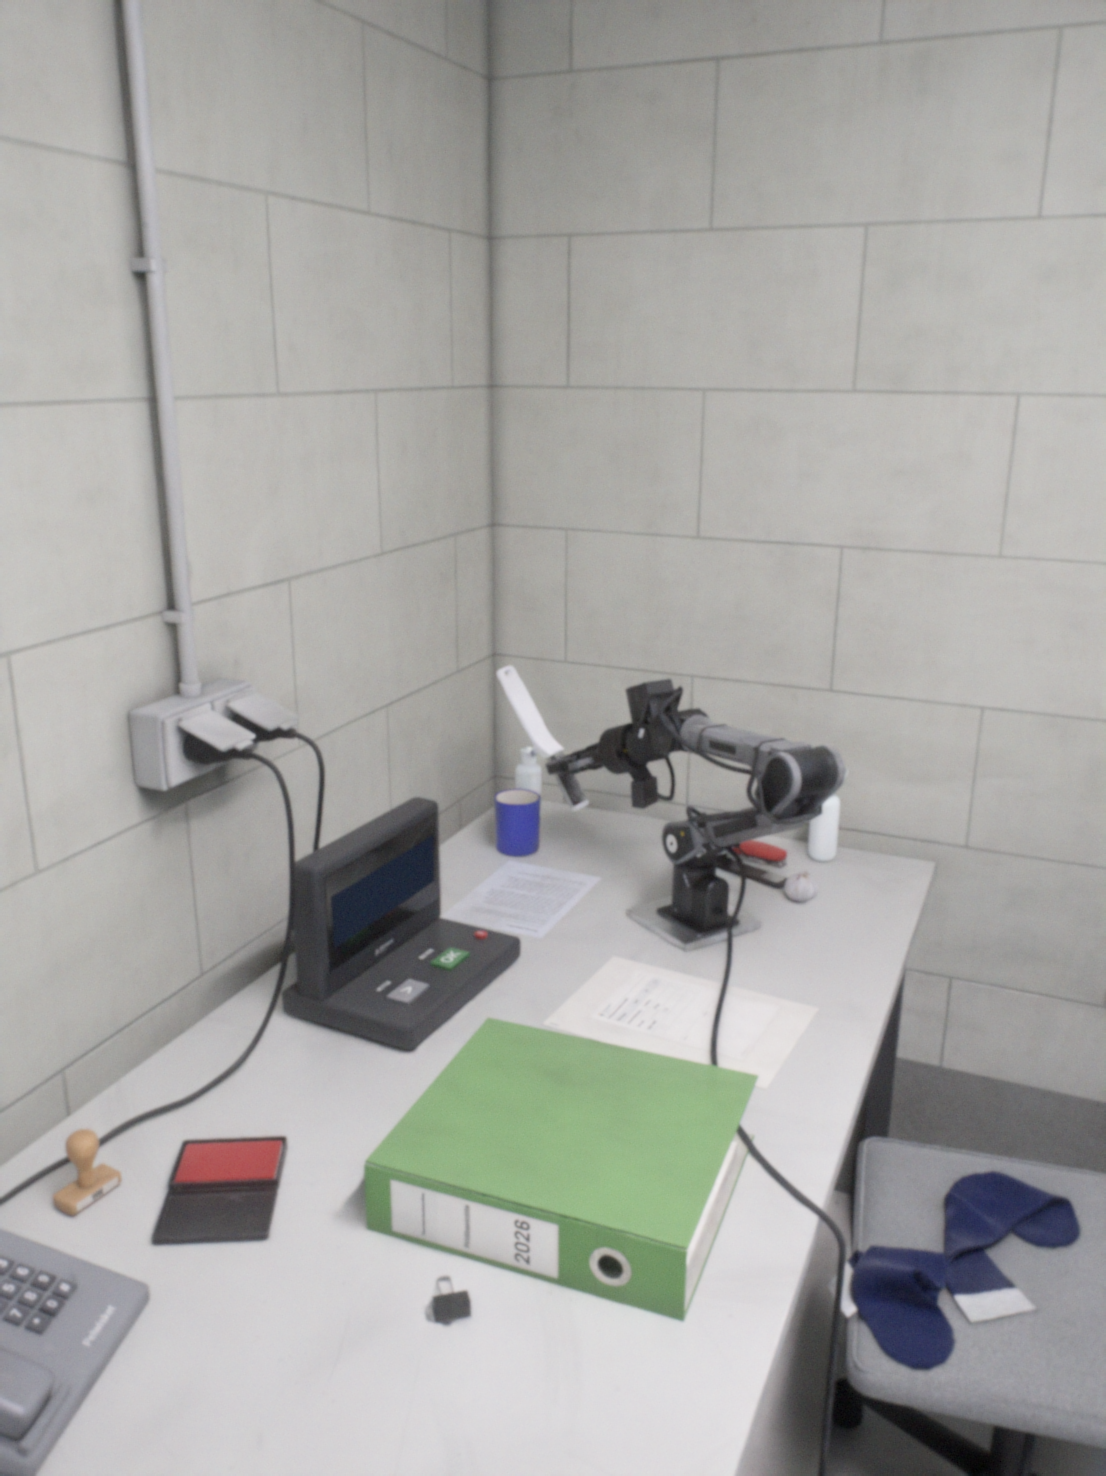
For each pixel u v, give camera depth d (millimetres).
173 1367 1014
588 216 2046
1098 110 1718
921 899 1904
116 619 1405
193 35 1402
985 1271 1503
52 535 1302
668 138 1961
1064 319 1805
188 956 1603
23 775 1306
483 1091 1265
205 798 1595
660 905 1849
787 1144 1307
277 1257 1139
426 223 1924
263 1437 949
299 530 1713
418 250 1912
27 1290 1034
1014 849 2048
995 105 1767
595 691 2283
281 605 1696
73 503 1324
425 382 1983
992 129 1776
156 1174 1254
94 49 1273
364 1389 994
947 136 1802
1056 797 1998
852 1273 1519
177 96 1391
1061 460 1859
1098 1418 1317
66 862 1380
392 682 2005
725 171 1940
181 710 1457
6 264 1205
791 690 2129
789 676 2124
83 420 1322
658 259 2019
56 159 1245
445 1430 956
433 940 1674
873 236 1879
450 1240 1139
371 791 1987
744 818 1627
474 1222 1121
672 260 2011
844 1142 1314
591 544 2205
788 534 2057
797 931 1795
